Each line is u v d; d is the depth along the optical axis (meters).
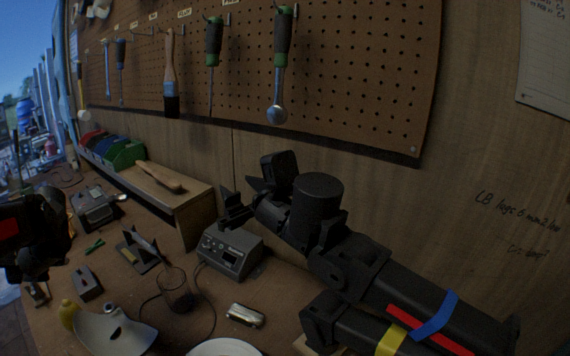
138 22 0.553
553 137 0.205
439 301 0.199
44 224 0.199
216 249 0.570
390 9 0.268
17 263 0.213
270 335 0.422
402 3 0.255
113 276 0.511
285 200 0.340
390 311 0.224
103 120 0.976
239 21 0.400
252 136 0.520
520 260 0.290
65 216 0.264
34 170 3.059
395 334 0.258
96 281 0.471
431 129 0.325
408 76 0.298
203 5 0.423
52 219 0.219
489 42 0.221
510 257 0.302
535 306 0.278
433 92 0.302
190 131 0.627
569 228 0.212
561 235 0.225
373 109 0.347
